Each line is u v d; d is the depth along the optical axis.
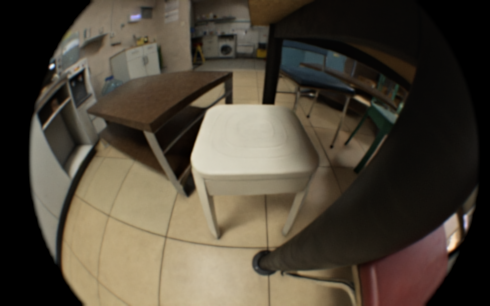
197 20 2.905
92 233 0.348
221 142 0.308
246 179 0.270
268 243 0.534
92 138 0.780
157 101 0.441
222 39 3.412
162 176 0.725
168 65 2.269
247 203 0.665
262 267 0.413
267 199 0.686
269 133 0.341
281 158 0.285
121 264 0.323
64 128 0.428
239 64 3.053
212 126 0.347
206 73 0.709
